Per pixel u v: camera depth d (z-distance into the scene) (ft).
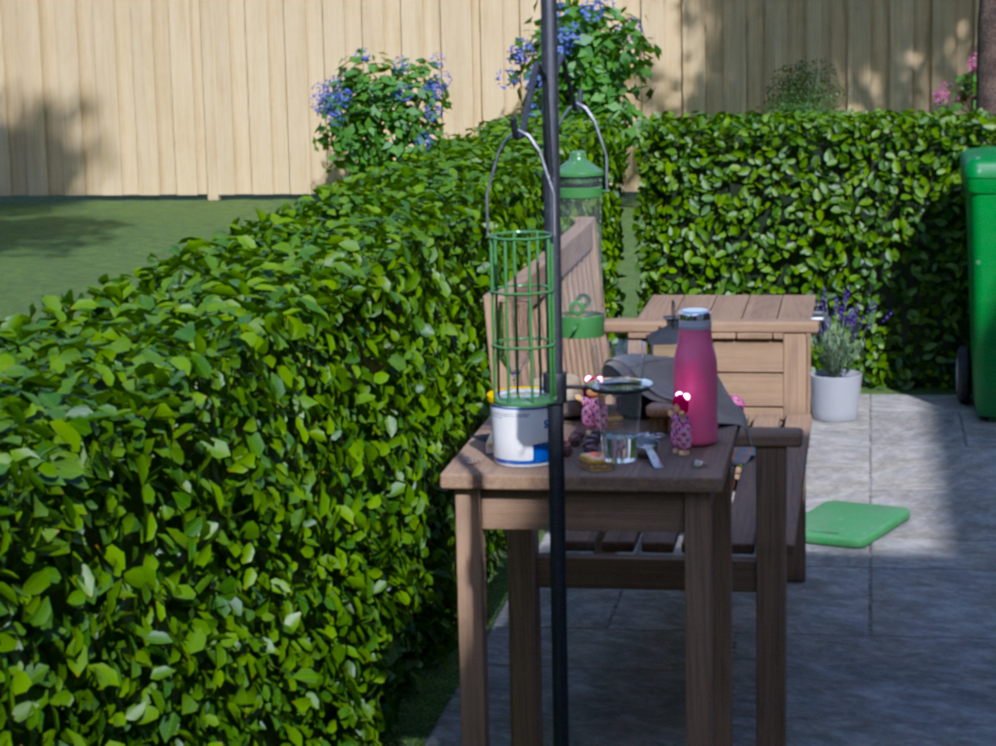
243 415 11.901
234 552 11.091
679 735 14.759
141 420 10.698
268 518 11.566
